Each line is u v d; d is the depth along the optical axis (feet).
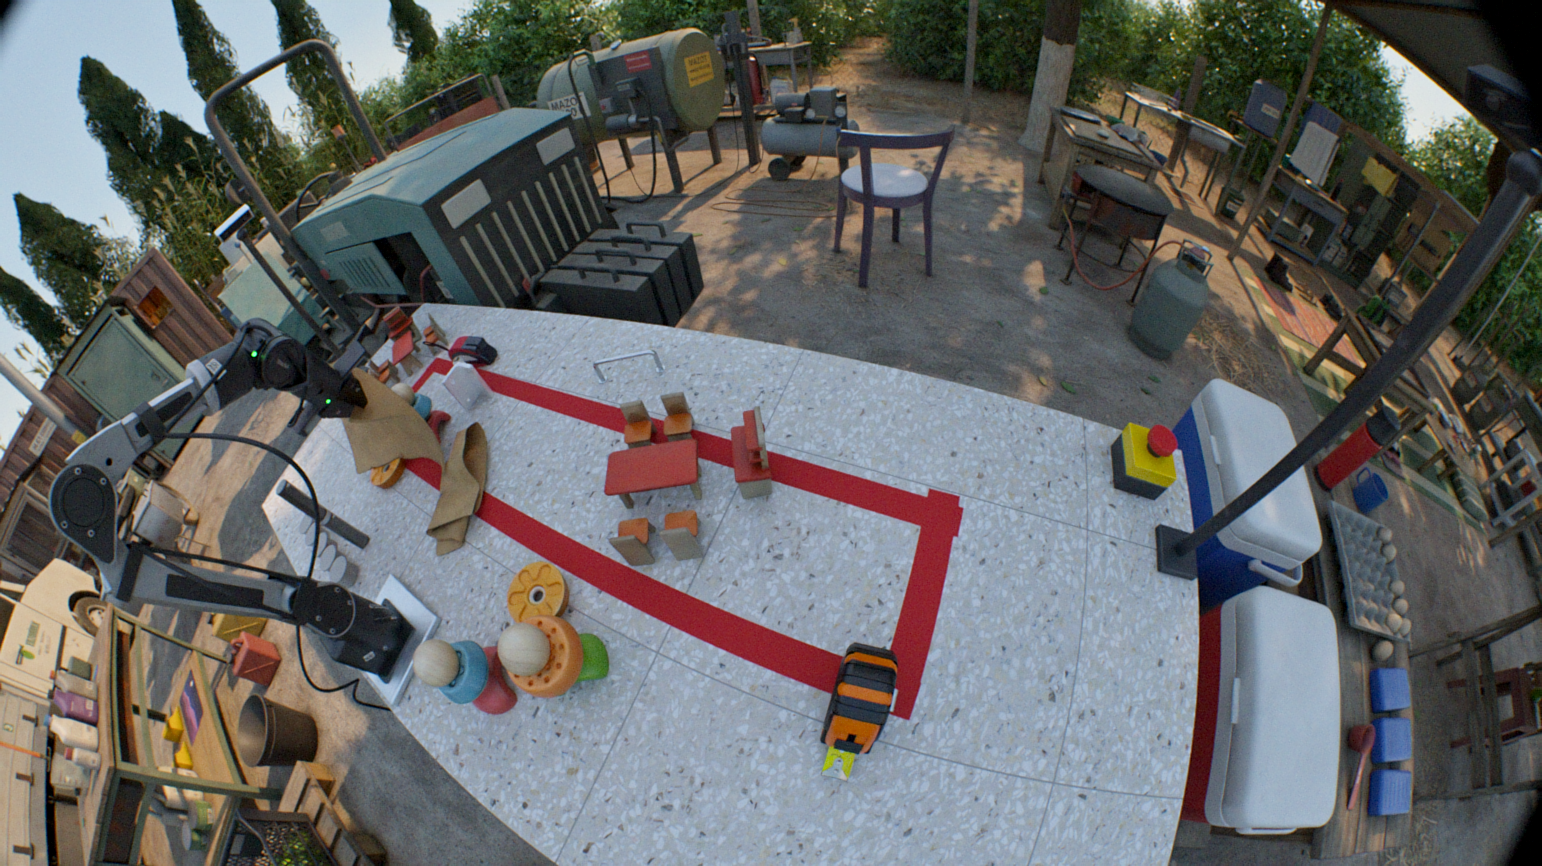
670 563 1.528
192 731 2.468
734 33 7.410
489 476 1.892
